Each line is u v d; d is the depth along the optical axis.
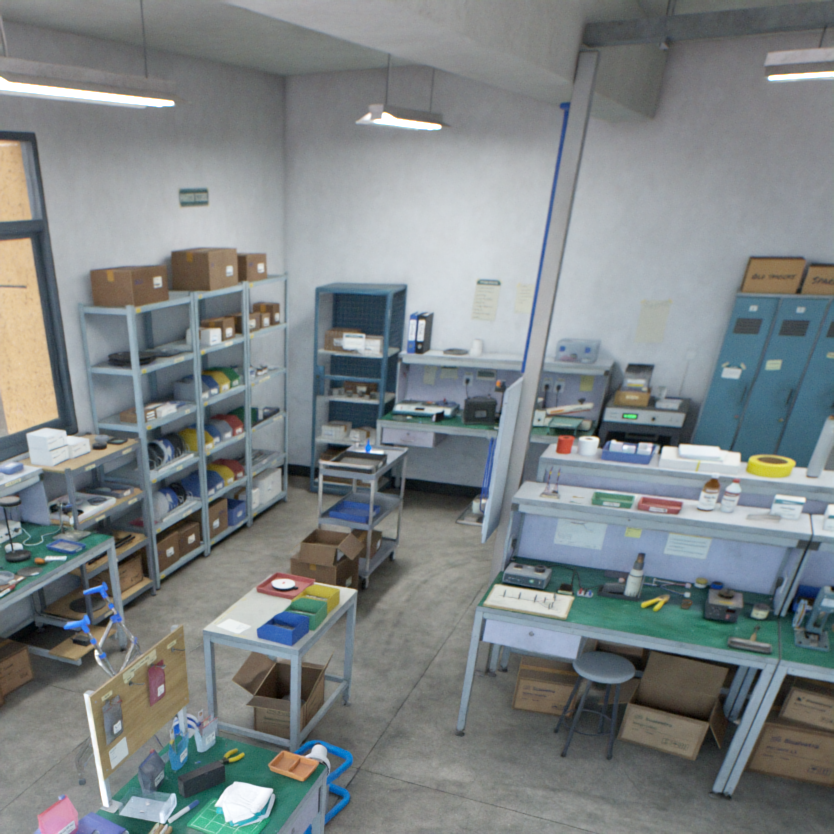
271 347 7.559
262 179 6.671
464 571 6.309
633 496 3.971
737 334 5.799
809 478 3.845
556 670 4.577
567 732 4.454
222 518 6.791
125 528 5.948
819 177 5.494
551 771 4.165
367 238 6.946
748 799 3.947
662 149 5.777
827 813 3.849
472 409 6.758
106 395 5.637
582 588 4.111
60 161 4.718
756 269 5.597
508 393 3.805
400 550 6.694
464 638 5.390
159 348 5.899
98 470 5.776
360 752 4.339
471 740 4.410
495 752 4.313
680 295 6.185
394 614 5.709
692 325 6.253
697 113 5.594
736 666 4.436
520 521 4.384
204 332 5.919
